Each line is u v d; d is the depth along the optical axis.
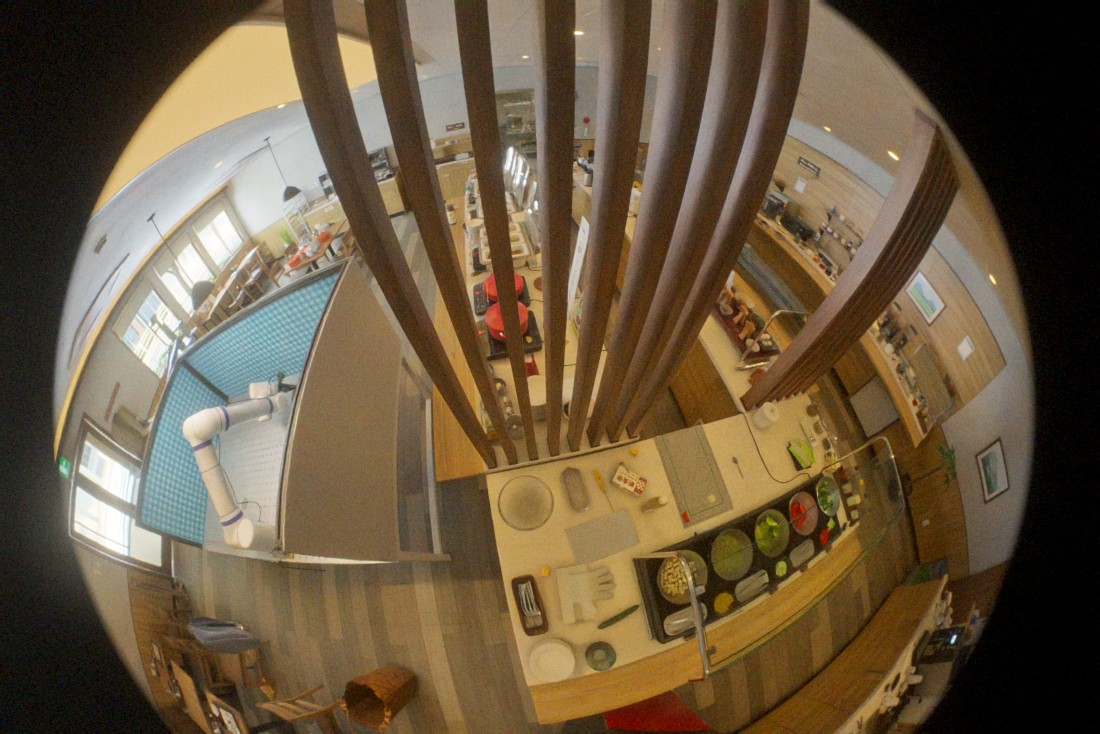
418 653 1.489
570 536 1.197
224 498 0.820
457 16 0.101
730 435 1.401
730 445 1.373
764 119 0.232
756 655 1.328
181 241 1.682
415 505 2.038
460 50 0.146
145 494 0.533
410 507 2.029
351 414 1.019
